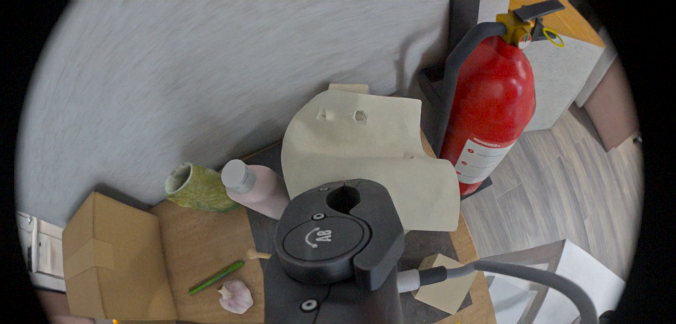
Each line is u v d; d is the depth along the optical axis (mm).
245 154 460
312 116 296
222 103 329
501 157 383
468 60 272
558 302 250
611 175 764
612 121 675
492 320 268
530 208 963
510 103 253
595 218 765
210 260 409
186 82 268
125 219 365
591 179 842
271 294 104
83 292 237
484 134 320
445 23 298
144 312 306
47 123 153
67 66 126
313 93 378
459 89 303
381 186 164
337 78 363
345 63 339
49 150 188
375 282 94
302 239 119
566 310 234
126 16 139
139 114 270
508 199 1016
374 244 106
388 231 113
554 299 257
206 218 438
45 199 250
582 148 917
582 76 547
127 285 299
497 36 212
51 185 241
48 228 1190
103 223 299
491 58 240
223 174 274
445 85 282
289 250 112
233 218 423
